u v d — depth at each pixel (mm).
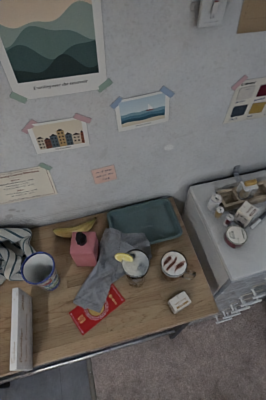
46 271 909
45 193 890
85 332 829
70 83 601
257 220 950
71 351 802
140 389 1472
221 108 786
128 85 645
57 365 1313
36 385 1486
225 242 917
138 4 509
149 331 831
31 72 559
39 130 682
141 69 620
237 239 891
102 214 1072
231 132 885
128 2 502
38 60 543
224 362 1540
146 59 603
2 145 691
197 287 906
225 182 1063
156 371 1519
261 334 1619
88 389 1474
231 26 591
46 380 1499
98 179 903
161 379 1497
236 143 940
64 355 797
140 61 603
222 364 1534
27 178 812
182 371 1517
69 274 936
